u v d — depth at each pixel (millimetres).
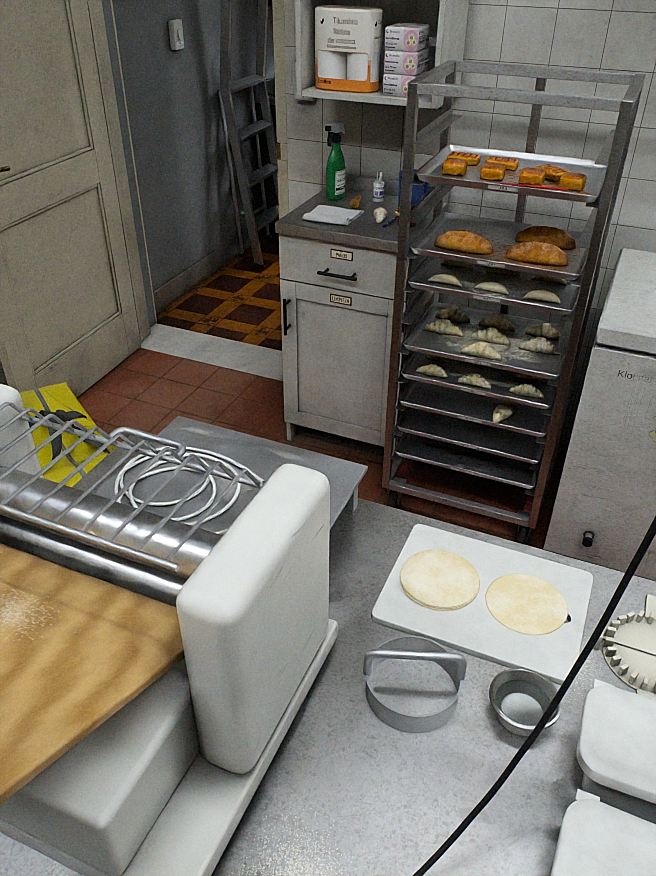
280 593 764
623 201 2357
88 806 691
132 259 3408
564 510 2254
